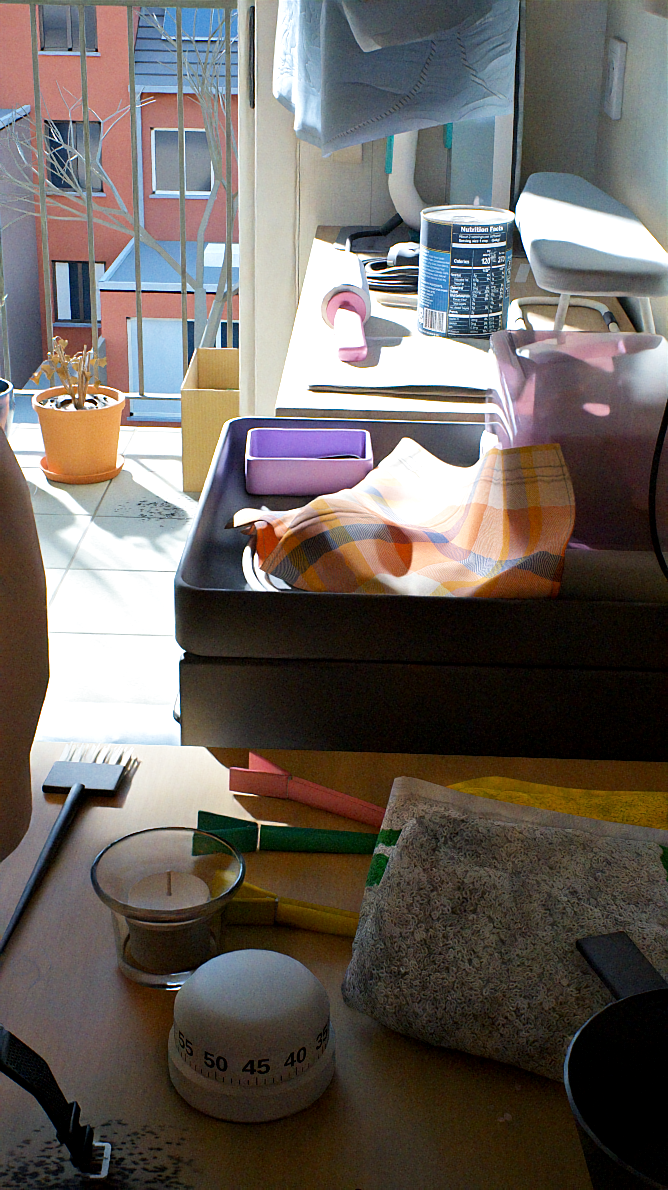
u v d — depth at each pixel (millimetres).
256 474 1173
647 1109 643
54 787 889
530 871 714
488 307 1465
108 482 3625
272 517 1048
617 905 707
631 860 726
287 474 1173
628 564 985
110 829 860
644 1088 642
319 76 1292
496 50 1170
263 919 779
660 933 681
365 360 1396
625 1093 637
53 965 749
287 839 837
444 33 1095
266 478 1174
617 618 932
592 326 1548
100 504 3492
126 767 921
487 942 689
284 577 1014
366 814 865
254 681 956
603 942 675
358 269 1533
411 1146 644
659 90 1527
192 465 3545
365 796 897
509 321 1560
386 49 1144
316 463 1170
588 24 1914
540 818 751
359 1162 635
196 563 1022
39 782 904
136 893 740
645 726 960
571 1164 637
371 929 700
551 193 1566
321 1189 622
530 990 676
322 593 935
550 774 923
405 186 1877
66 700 2634
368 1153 640
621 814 785
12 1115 656
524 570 929
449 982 683
